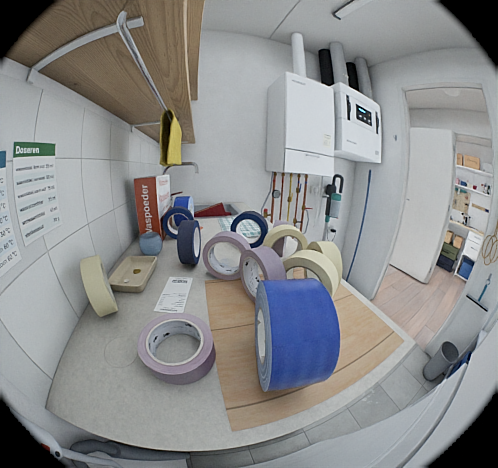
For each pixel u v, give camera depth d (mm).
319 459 124
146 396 122
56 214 177
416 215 1611
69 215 217
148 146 737
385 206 1248
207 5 455
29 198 107
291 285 168
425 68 391
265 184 1366
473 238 1048
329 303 141
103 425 54
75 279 219
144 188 508
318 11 441
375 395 521
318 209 1582
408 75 590
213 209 912
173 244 568
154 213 542
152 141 818
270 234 422
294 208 1507
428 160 1283
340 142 1042
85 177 266
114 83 190
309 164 1053
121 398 105
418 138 1332
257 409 128
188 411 118
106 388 108
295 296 150
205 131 1112
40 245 134
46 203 148
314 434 402
